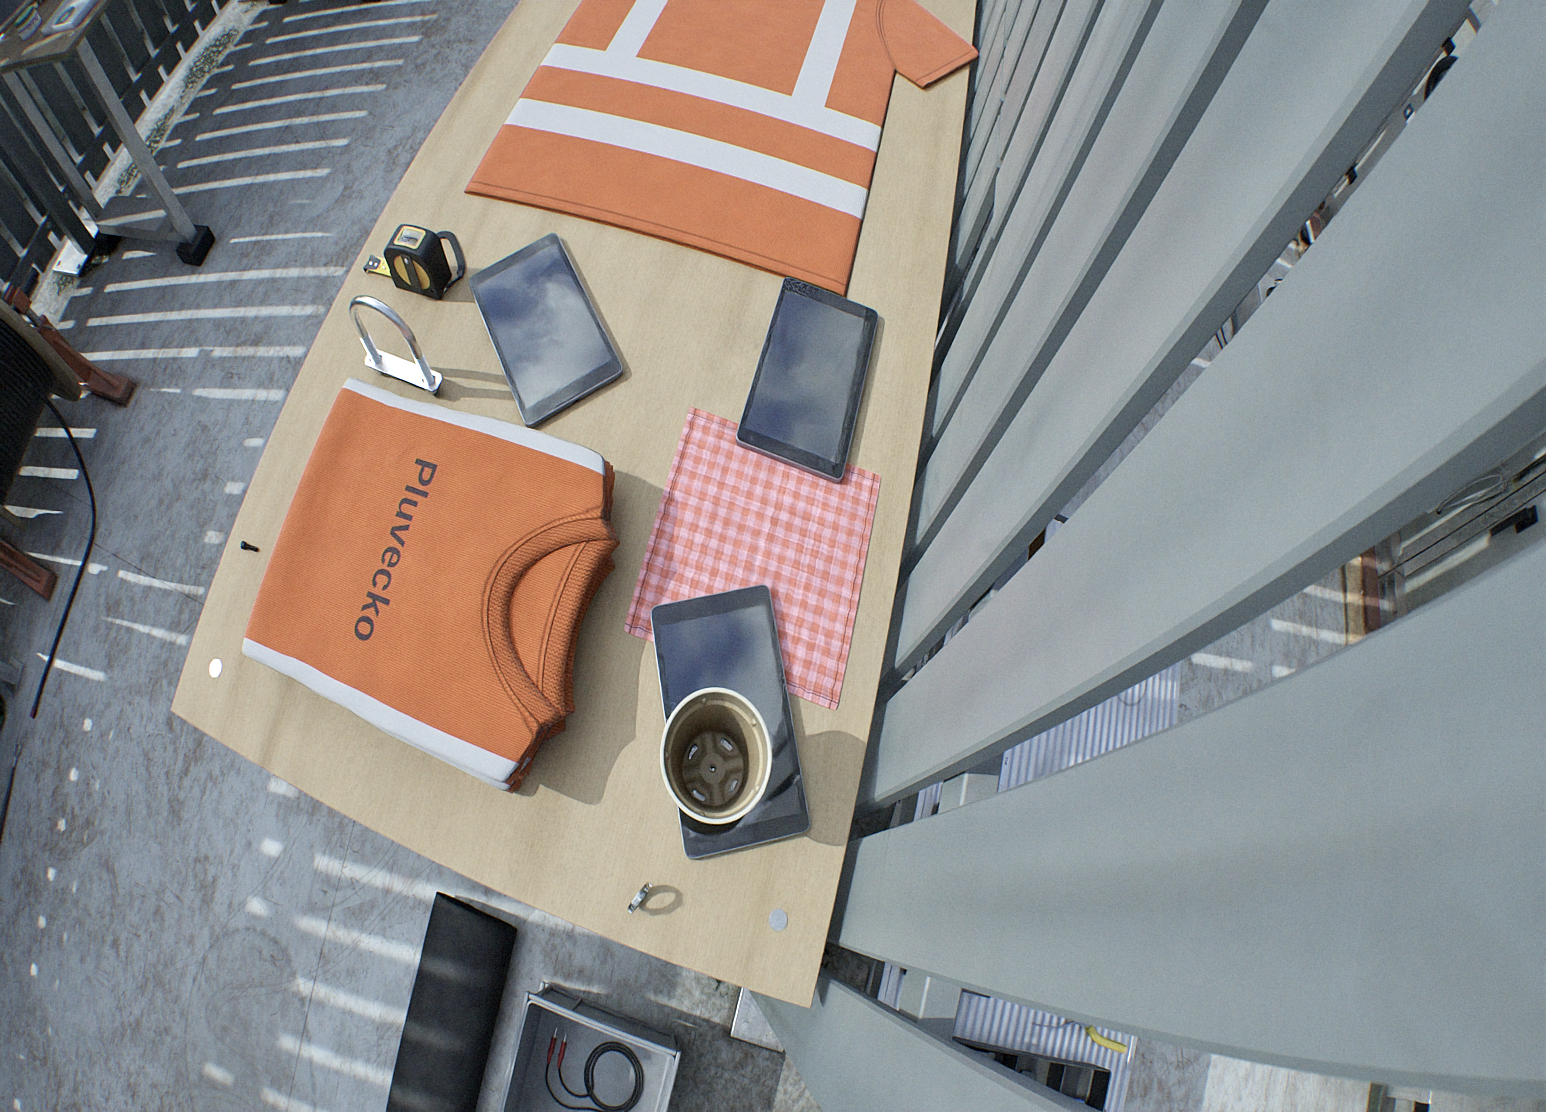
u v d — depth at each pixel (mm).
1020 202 584
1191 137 265
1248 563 194
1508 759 84
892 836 567
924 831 485
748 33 950
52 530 1452
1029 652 375
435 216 818
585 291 789
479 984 1243
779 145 883
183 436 1559
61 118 1415
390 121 1889
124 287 1677
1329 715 144
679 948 627
